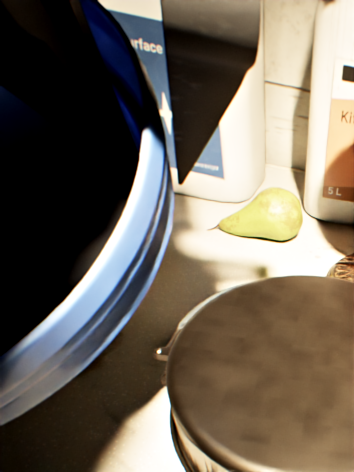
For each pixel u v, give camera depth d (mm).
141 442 240
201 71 94
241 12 77
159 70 385
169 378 157
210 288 359
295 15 468
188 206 463
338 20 350
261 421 148
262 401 154
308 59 498
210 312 187
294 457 139
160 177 112
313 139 428
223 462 136
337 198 463
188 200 474
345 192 458
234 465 135
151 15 356
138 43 371
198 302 342
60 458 225
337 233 475
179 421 145
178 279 361
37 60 85
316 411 155
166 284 353
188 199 476
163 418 254
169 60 90
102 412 250
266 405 153
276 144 573
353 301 212
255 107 448
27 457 222
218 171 450
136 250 105
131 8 354
